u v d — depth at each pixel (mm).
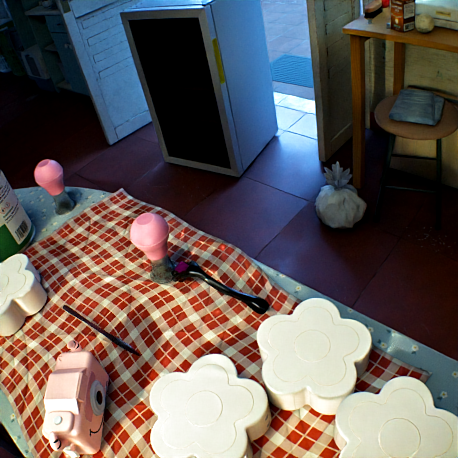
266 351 433
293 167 2171
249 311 525
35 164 2714
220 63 1794
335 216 1736
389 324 1422
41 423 453
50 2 2957
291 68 3056
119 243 661
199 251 618
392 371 431
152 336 523
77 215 732
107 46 2382
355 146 1824
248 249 1810
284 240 1810
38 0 3145
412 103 1523
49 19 2887
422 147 1842
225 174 2230
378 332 471
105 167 2504
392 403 360
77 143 2806
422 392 363
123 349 516
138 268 613
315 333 436
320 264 1679
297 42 3439
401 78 1921
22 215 686
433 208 1782
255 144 2226
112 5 2288
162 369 486
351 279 1596
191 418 390
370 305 1495
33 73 3626
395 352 448
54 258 664
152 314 549
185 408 399
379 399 366
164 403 407
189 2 1721
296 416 417
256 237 1853
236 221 1951
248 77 2015
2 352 539
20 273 582
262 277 561
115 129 2643
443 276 1517
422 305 1448
